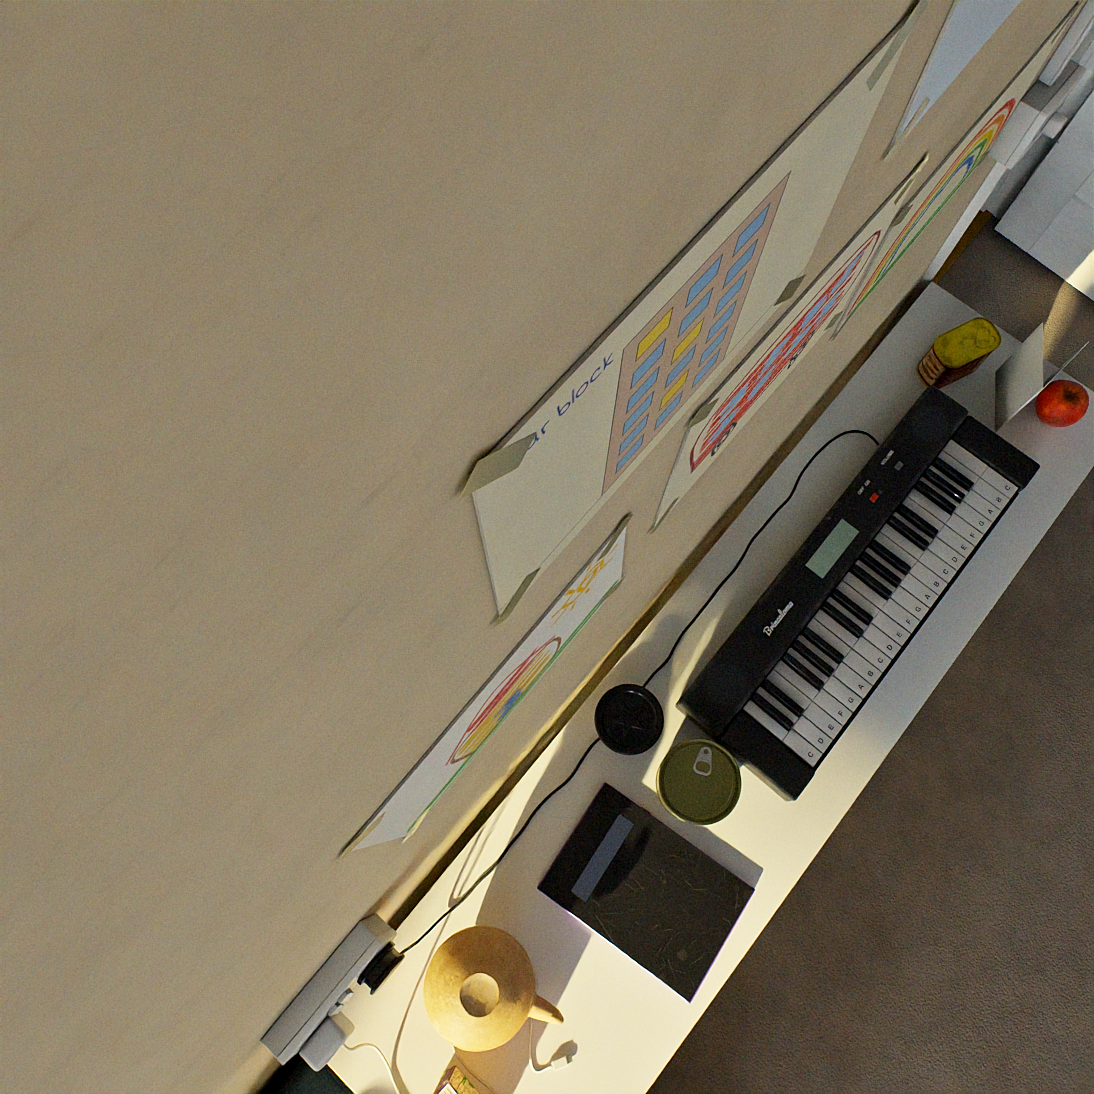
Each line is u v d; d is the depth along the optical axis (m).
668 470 0.675
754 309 0.533
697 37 0.246
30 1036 0.334
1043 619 2.068
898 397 1.414
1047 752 1.979
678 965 1.165
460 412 0.281
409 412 0.252
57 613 0.181
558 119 0.214
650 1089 1.787
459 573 0.398
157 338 0.153
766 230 0.434
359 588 0.309
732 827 1.224
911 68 0.472
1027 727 1.995
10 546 0.157
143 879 0.323
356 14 0.143
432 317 0.227
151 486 0.179
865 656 1.243
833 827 1.224
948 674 2.031
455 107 0.179
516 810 1.231
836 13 0.324
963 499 1.312
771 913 1.192
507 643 0.600
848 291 0.828
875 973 1.849
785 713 1.220
